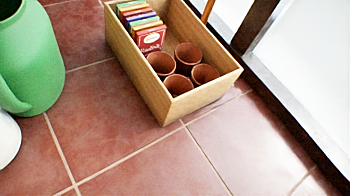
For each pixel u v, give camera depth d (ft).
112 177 1.383
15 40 1.071
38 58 1.196
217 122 1.778
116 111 1.625
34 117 1.464
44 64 1.268
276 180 1.627
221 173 1.559
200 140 1.657
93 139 1.480
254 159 1.678
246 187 1.547
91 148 1.447
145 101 1.708
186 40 2.027
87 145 1.451
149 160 1.491
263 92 1.973
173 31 2.151
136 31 1.572
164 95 1.364
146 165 1.469
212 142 1.672
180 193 1.425
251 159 1.672
